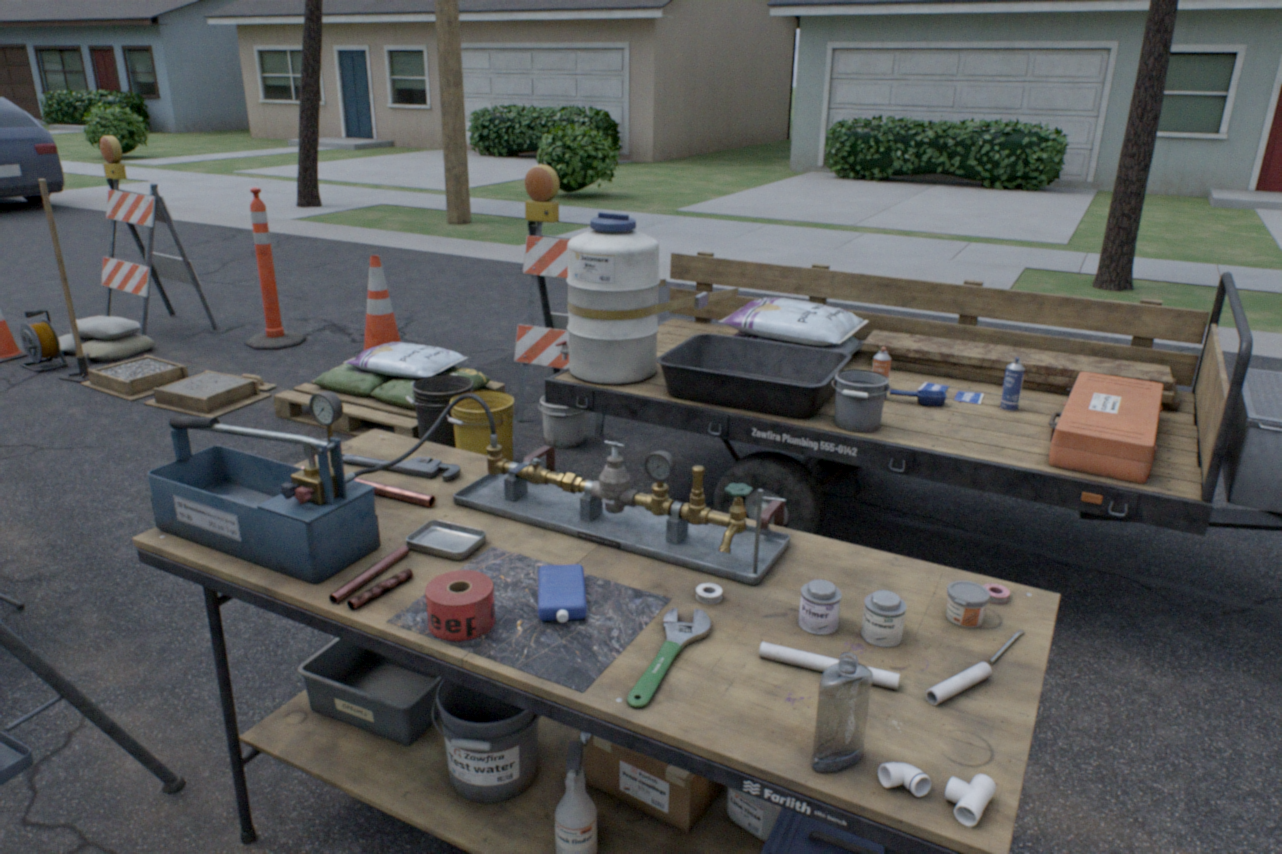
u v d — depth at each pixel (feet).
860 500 13.838
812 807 4.444
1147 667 10.025
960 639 5.580
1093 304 12.594
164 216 20.799
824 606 5.532
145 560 6.645
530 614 5.777
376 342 19.399
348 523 6.217
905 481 14.496
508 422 14.130
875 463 10.770
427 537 6.685
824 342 13.079
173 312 23.402
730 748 4.664
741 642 5.526
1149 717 9.247
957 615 5.688
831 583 5.649
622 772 6.817
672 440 15.987
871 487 14.274
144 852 7.531
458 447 14.248
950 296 13.463
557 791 7.011
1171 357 12.347
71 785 8.219
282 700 9.347
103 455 15.110
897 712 4.939
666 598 5.969
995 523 13.182
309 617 5.910
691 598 5.979
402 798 6.927
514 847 6.504
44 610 10.831
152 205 20.524
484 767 6.736
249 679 9.660
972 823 4.184
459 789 6.931
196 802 8.046
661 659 5.285
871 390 10.718
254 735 7.558
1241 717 9.262
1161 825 7.920
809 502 11.474
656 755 4.831
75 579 11.486
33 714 6.933
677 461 15.135
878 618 5.442
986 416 11.510
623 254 11.805
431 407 14.639
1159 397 10.891
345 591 5.911
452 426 14.807
